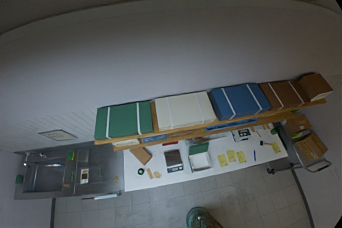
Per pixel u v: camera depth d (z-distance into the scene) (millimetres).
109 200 2074
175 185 2174
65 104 863
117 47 576
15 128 1008
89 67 641
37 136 1217
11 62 511
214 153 1571
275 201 1980
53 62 571
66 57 565
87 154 1620
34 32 420
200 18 520
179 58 695
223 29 579
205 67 787
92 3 407
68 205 2024
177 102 930
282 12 525
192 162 1525
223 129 1256
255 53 741
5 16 351
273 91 976
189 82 892
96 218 1943
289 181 2114
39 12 385
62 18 408
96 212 1985
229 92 949
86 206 2025
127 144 1168
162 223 1912
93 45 544
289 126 1748
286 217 1846
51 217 1871
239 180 2175
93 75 692
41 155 1523
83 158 1596
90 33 497
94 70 664
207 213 1697
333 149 1449
